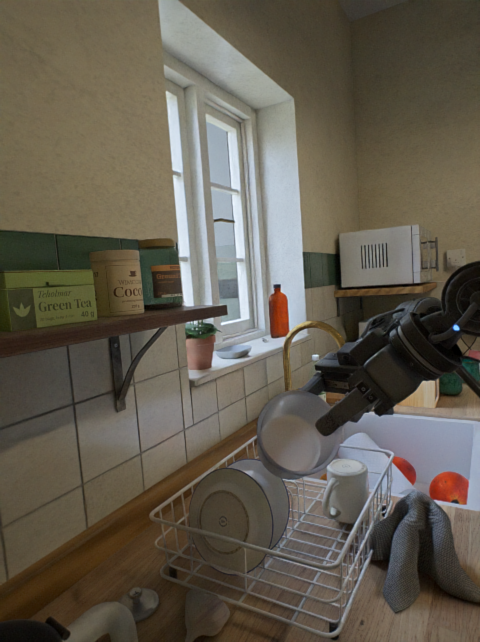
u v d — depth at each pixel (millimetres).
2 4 670
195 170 1435
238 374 1276
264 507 680
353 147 2404
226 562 689
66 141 768
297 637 589
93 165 819
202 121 1430
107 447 838
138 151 925
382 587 672
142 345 927
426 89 2237
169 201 1012
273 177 1754
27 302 547
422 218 2316
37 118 719
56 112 751
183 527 656
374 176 2414
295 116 1685
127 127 898
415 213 2330
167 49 1266
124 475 876
